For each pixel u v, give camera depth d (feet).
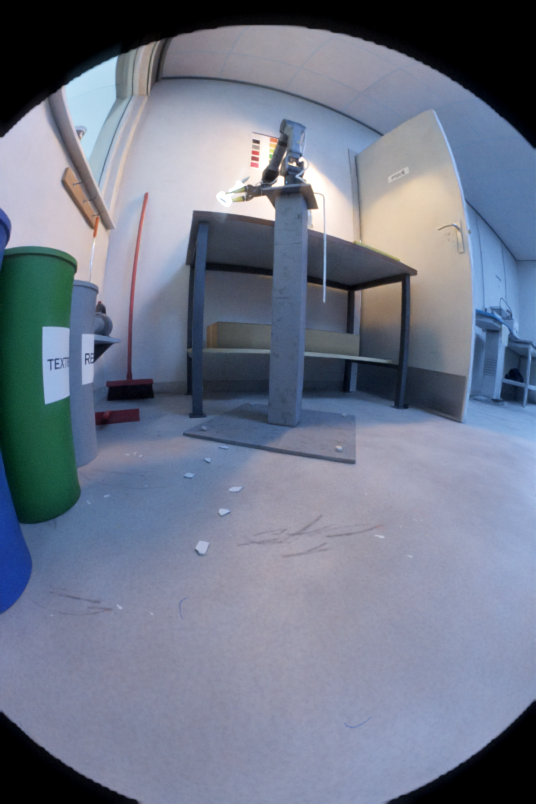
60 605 0.639
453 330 3.661
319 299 5.717
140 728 0.326
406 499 1.544
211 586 0.906
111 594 0.772
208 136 3.729
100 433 2.565
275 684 0.530
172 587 0.874
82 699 0.341
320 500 1.570
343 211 5.280
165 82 2.550
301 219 2.355
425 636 0.614
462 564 0.909
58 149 1.068
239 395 5.074
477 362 8.689
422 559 1.002
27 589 0.633
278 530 1.283
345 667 0.569
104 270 3.980
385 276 4.418
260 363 5.661
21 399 0.885
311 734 0.364
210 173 4.105
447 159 2.453
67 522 1.115
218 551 1.110
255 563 1.050
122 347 4.618
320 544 1.176
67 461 1.218
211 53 1.689
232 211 4.546
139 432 2.676
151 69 1.520
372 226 5.085
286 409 2.934
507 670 0.316
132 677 0.481
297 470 1.982
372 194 4.753
